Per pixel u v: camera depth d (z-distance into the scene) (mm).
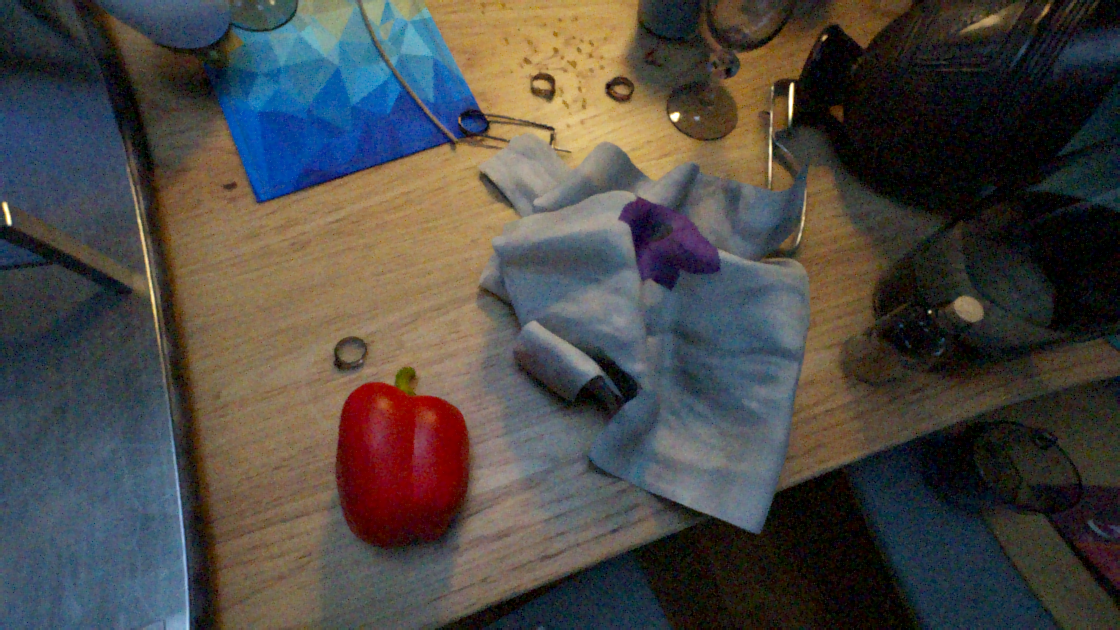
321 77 463
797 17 533
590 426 382
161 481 326
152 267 373
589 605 607
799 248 444
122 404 339
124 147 400
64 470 326
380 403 304
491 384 387
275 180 426
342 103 456
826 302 430
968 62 375
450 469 307
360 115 453
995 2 378
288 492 353
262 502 350
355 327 393
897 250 451
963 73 376
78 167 390
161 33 389
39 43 419
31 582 309
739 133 480
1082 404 729
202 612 310
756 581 1061
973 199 472
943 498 678
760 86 500
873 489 675
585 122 471
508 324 403
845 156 480
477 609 339
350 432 298
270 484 354
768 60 511
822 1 542
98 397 340
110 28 462
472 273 415
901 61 396
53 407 337
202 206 417
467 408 380
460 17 500
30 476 325
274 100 451
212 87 453
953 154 398
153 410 339
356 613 333
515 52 492
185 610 306
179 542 316
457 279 412
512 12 507
